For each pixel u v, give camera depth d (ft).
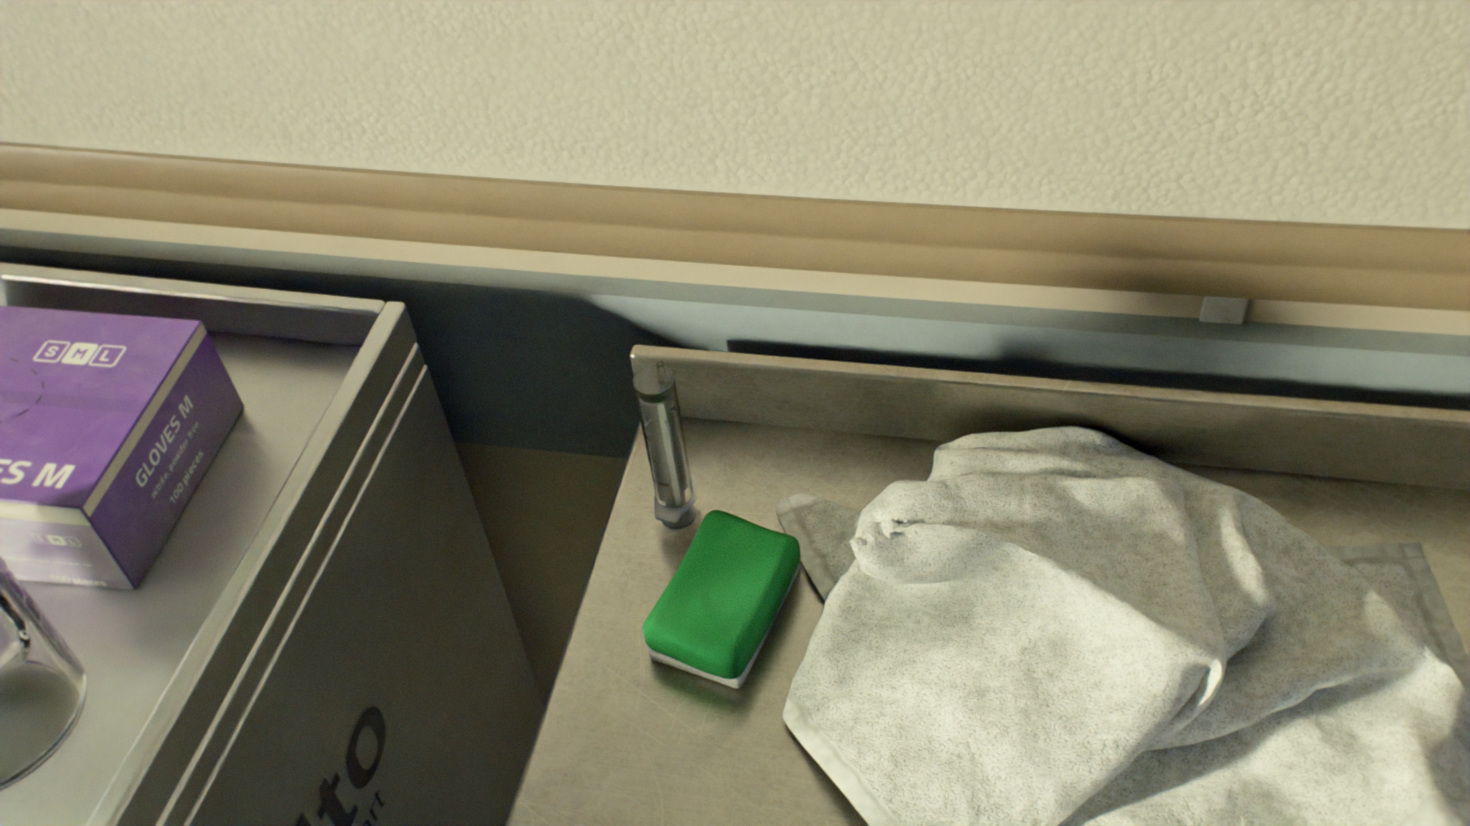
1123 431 2.522
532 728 3.549
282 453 2.504
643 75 2.429
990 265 2.548
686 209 2.598
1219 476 2.532
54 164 2.859
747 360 2.605
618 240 2.689
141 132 2.777
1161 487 2.351
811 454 2.652
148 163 2.807
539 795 2.225
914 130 2.398
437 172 2.690
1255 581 2.226
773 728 2.266
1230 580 2.248
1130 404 2.470
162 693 2.185
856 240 2.572
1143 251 2.457
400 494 2.664
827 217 2.544
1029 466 2.416
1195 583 2.214
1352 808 2.066
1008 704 2.132
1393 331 2.509
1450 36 2.105
